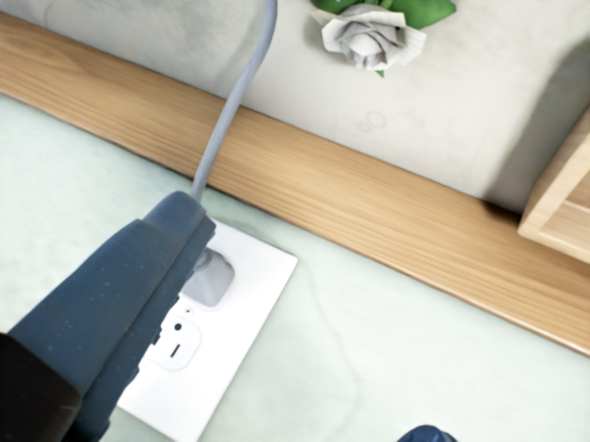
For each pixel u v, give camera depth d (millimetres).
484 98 260
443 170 320
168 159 347
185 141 354
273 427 268
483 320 293
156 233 75
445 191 327
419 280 300
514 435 262
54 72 393
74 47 406
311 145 349
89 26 386
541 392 273
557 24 212
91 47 406
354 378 279
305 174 337
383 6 232
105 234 330
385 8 233
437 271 299
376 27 222
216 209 337
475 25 230
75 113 371
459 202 322
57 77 390
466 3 224
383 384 277
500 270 298
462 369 280
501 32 227
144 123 364
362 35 228
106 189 347
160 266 69
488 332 290
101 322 53
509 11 218
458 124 283
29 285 313
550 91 239
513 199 310
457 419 267
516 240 308
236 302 297
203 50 342
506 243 307
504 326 291
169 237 77
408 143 316
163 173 353
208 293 284
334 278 309
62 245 327
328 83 308
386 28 224
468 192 325
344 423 268
